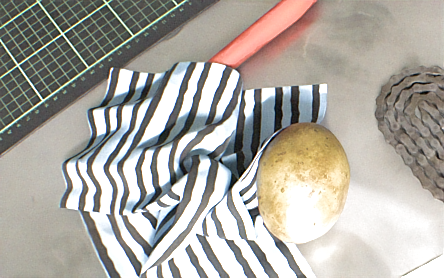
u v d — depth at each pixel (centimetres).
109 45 53.4
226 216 45.3
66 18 54.3
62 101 51.7
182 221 43.0
